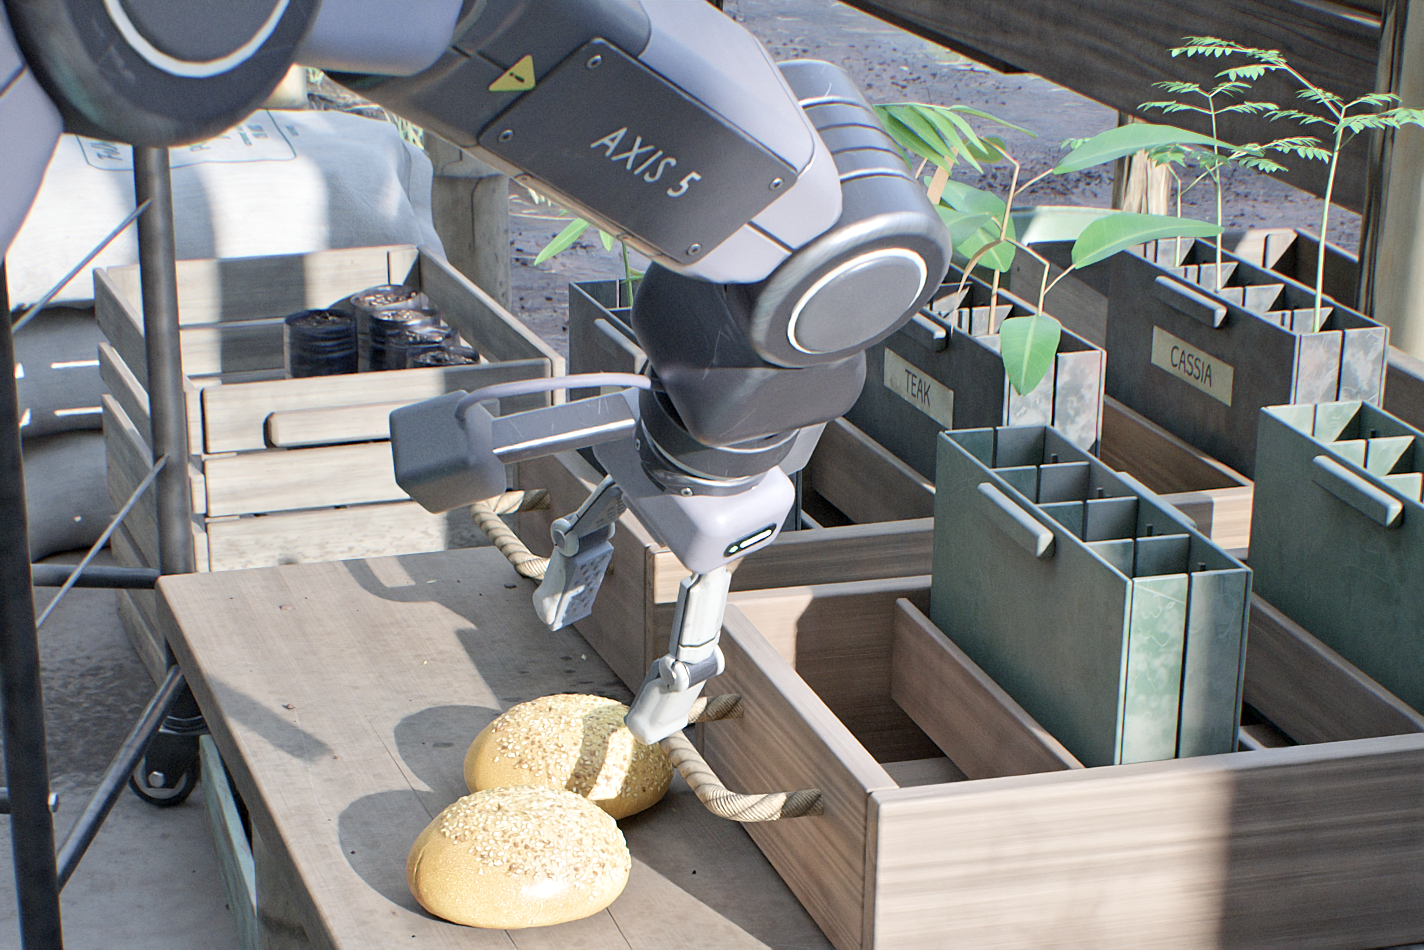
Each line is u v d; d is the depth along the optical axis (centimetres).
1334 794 101.2
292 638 131.2
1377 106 193.1
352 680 126.7
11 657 211.8
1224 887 101.4
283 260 301.8
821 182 74.3
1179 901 101.2
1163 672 99.4
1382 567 108.2
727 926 105.6
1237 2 217.4
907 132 120.1
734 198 72.9
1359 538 109.6
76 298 318.3
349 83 63.4
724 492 86.6
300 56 59.0
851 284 77.4
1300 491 113.6
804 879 105.0
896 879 97.8
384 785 116.6
